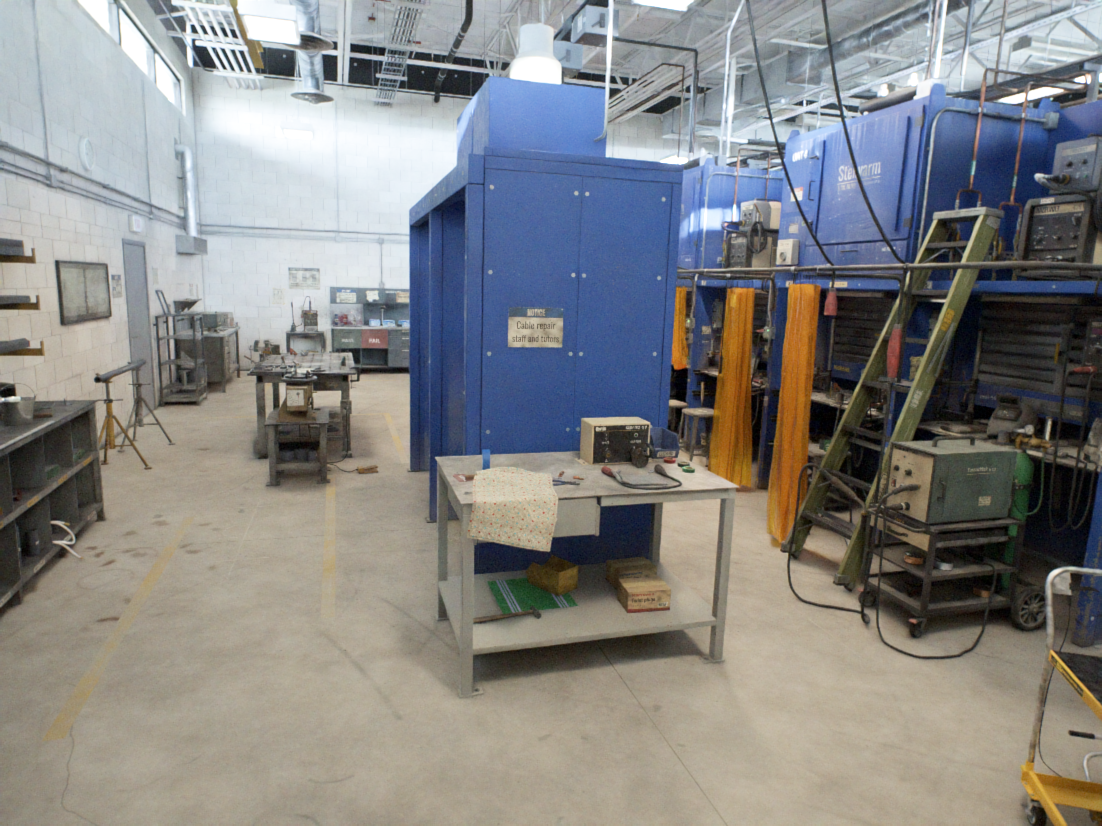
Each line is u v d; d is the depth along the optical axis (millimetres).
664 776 2590
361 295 13632
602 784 2538
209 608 3786
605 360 3875
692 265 7492
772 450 6365
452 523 5239
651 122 14703
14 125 5361
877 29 8424
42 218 5839
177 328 10535
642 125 14659
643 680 3220
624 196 3741
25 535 4029
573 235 3699
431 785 2507
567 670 3284
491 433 3762
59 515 4571
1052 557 4834
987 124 4659
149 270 9168
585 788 2515
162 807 2365
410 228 6248
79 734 2724
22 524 4116
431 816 2361
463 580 2954
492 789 2496
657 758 2688
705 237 7392
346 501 5682
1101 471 3529
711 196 7330
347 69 11642
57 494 4546
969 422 4746
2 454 3569
